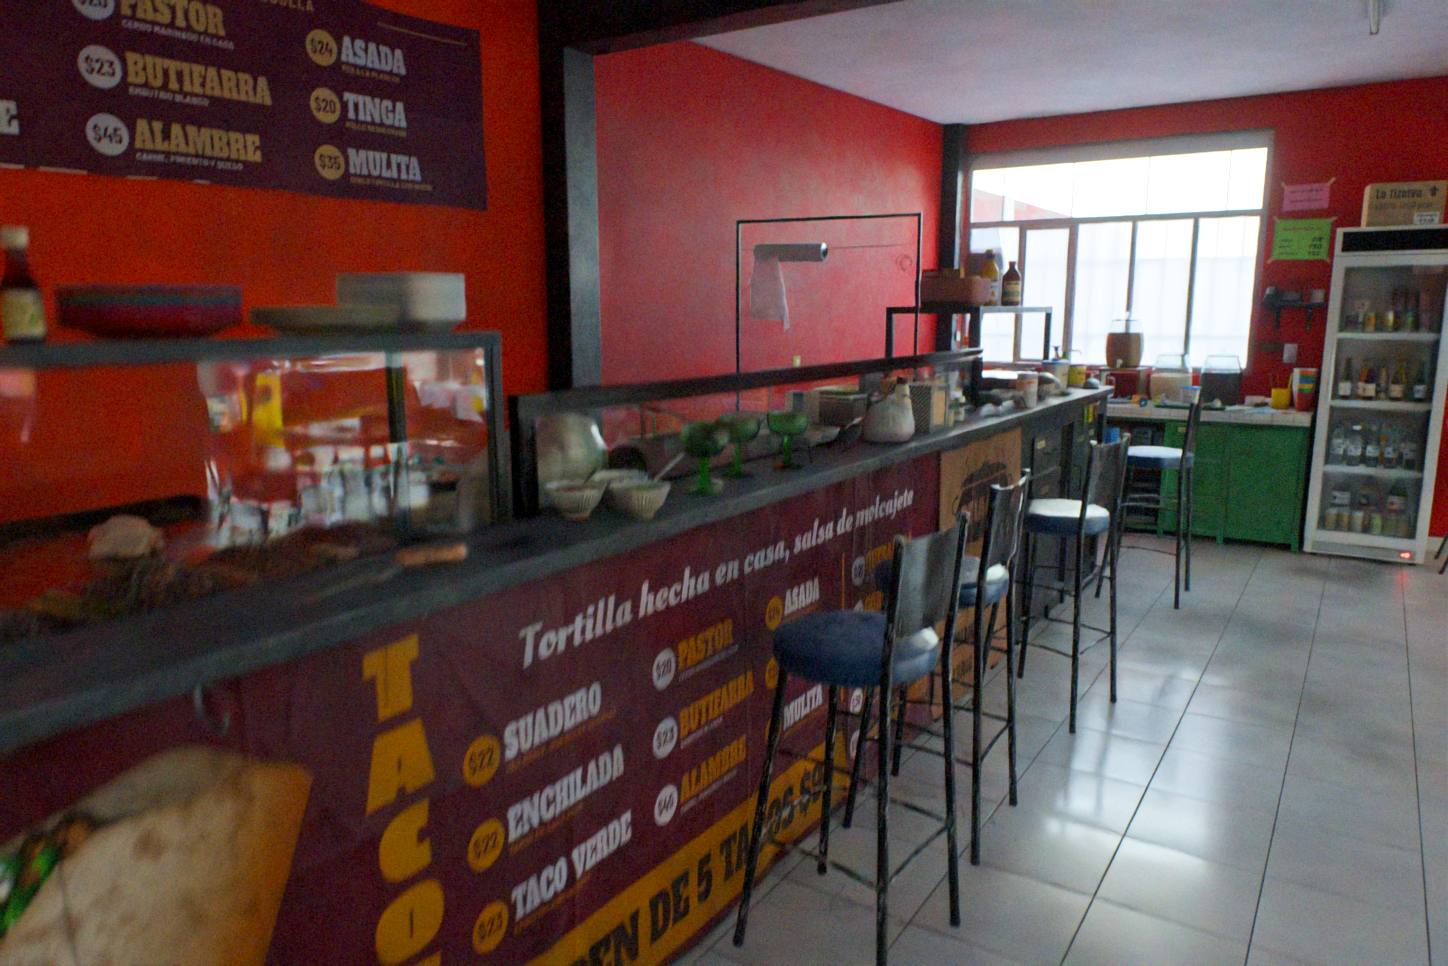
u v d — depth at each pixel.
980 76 5.590
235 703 1.258
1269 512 5.915
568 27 3.992
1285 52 5.079
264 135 3.224
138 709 1.151
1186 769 3.144
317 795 1.366
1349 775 3.101
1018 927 2.345
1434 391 5.355
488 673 1.619
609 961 1.972
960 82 5.738
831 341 6.164
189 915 1.227
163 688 1.154
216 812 1.244
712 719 2.211
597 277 4.337
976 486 3.580
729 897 2.346
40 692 1.083
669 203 4.833
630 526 1.902
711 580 2.155
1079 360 6.982
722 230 5.184
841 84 5.782
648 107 4.644
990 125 6.993
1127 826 2.802
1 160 2.669
